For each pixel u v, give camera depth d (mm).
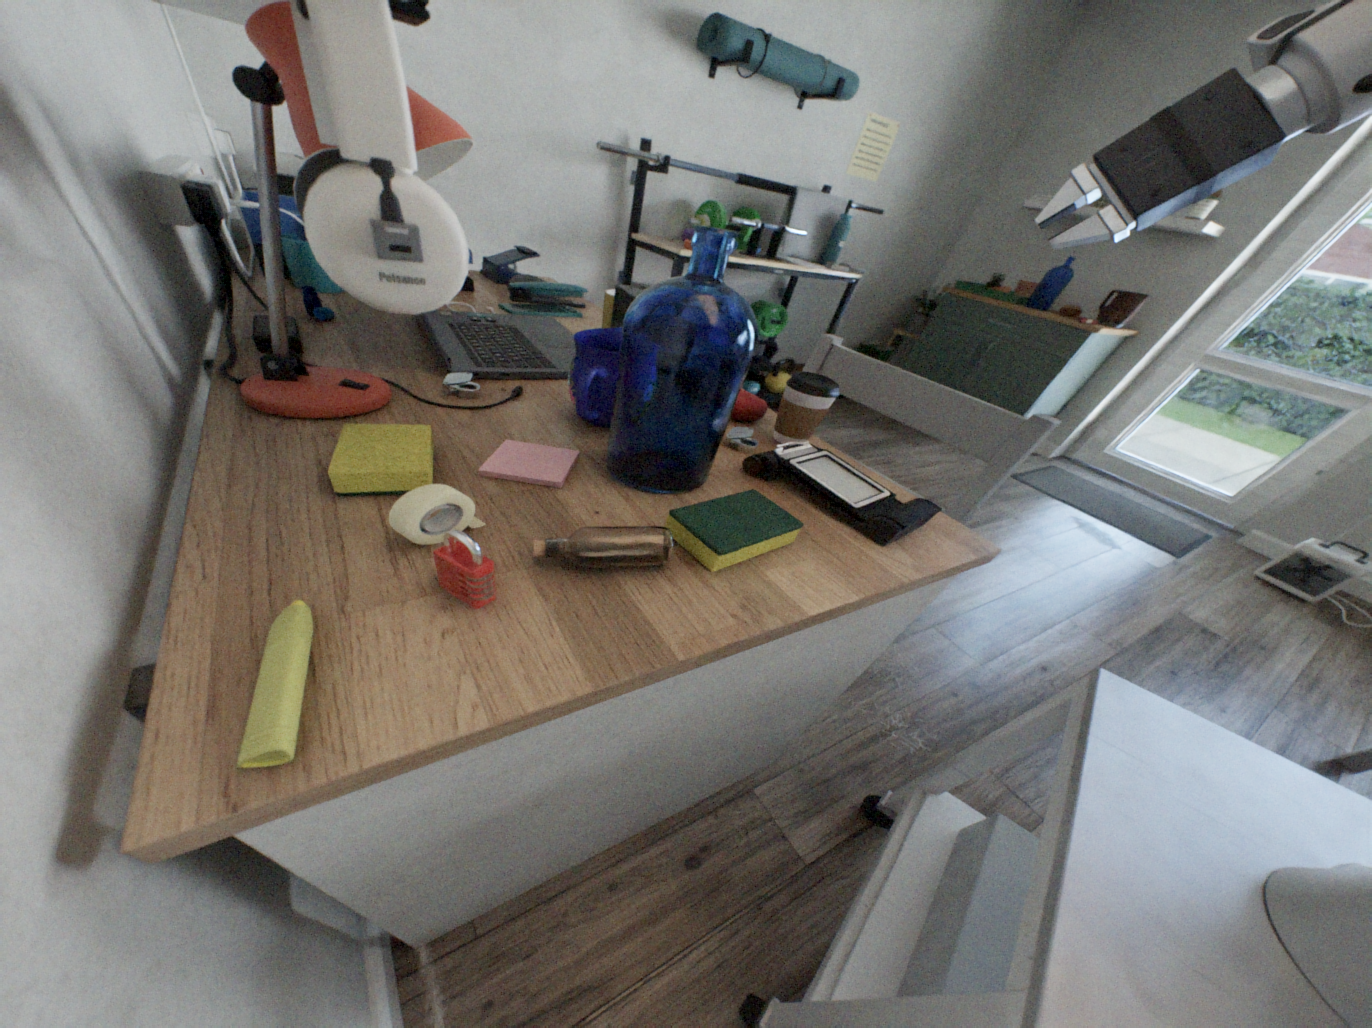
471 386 628
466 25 1433
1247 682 1444
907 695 1182
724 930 740
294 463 441
